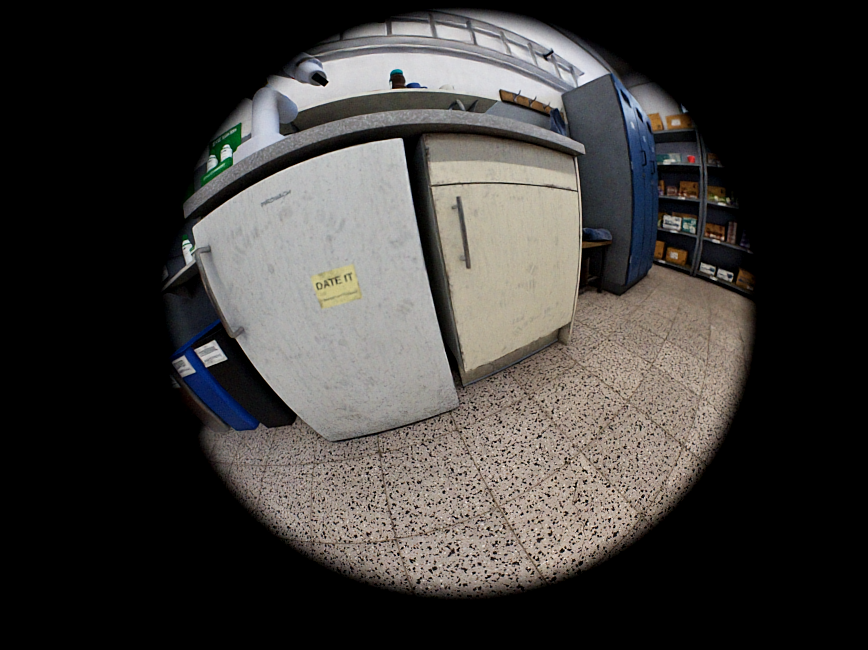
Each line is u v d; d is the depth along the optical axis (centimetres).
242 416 38.3
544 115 81.0
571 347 79.9
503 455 42.8
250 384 37.5
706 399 24.4
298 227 24.2
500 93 65.7
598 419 43.8
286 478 28.5
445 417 59.3
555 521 20.6
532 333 65.8
